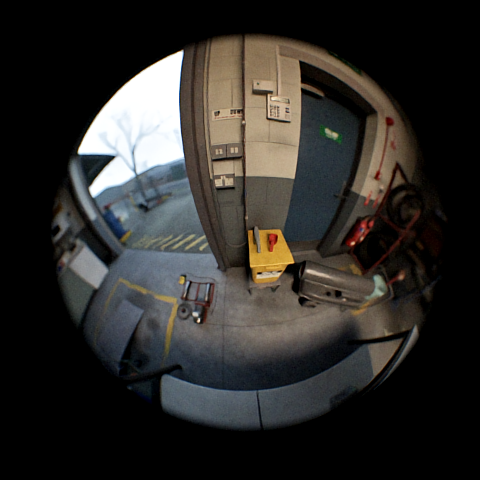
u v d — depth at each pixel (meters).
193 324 0.667
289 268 1.245
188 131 0.308
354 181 0.654
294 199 0.900
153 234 1.839
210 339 0.576
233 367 0.378
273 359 0.435
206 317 0.751
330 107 0.271
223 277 1.155
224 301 0.914
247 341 0.589
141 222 2.404
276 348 0.519
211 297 0.931
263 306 0.875
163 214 2.745
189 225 2.110
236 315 0.798
